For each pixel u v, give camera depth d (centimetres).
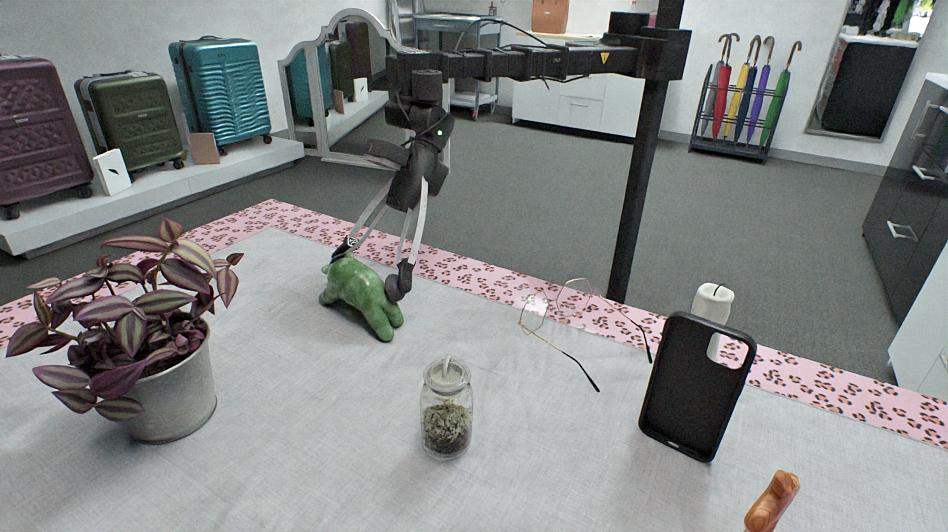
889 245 216.0
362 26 299.5
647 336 70.5
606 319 73.8
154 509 44.2
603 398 59.2
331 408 56.0
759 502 36.8
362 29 300.4
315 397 57.4
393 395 58.2
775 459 52.0
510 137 425.2
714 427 49.7
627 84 396.4
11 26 229.9
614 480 49.2
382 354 64.6
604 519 45.4
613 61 95.2
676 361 49.3
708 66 401.4
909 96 348.5
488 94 489.4
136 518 43.3
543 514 45.6
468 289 79.6
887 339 188.6
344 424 54.1
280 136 389.5
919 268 179.1
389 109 74.2
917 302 156.8
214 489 46.3
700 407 49.7
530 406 57.6
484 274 84.0
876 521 45.9
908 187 212.0
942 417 58.2
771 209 303.4
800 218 292.7
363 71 313.1
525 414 56.5
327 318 71.0
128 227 247.2
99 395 42.9
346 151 344.6
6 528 41.7
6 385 56.5
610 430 54.8
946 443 54.7
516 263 230.2
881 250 224.3
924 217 186.9
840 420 57.2
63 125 221.1
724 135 406.6
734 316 198.8
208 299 52.0
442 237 250.9
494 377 61.7
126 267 46.3
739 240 262.1
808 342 185.2
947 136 185.4
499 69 83.1
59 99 216.8
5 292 192.4
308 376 60.4
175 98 309.9
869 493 48.6
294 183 309.6
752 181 349.3
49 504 43.9
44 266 211.0
